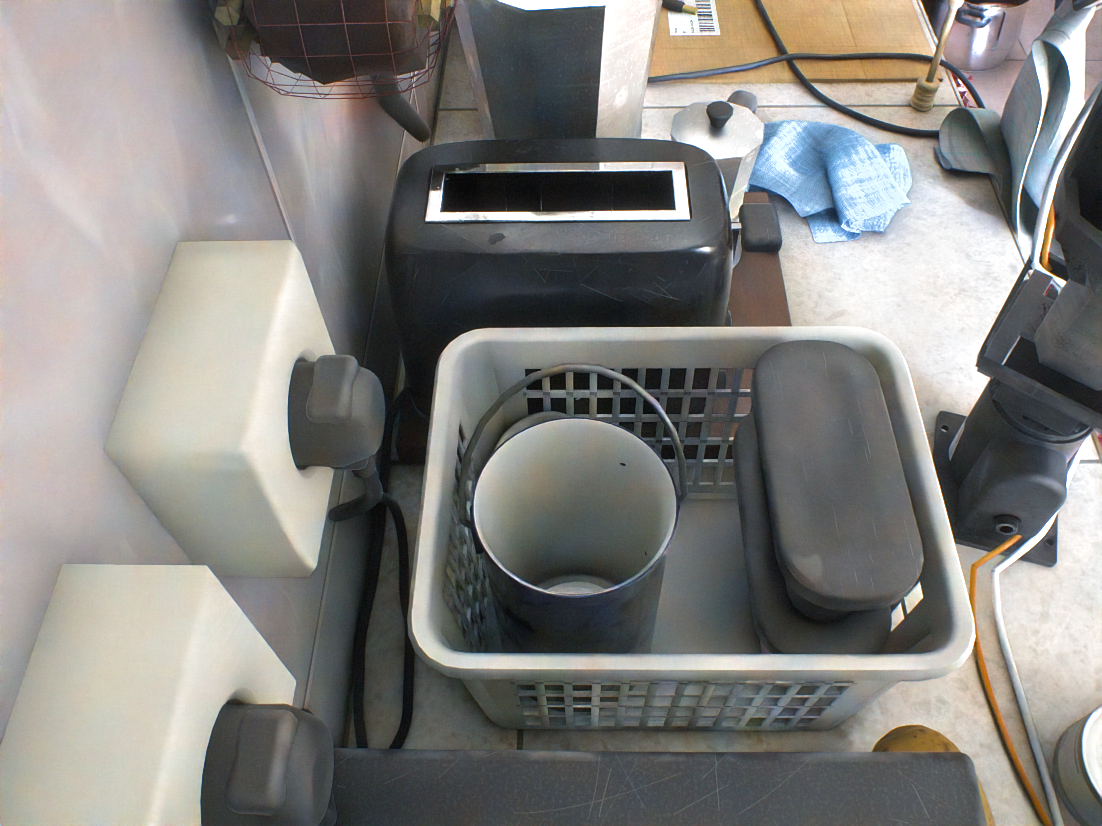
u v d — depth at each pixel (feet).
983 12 6.996
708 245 1.561
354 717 1.693
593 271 1.572
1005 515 1.783
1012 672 1.708
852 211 2.387
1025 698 1.679
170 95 0.982
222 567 1.048
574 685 1.551
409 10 1.001
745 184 2.067
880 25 2.970
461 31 1.782
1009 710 1.682
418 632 1.289
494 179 1.686
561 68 1.672
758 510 1.550
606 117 1.802
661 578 1.406
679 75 2.803
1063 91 2.130
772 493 1.341
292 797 0.751
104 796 0.662
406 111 1.798
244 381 0.886
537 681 1.386
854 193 2.423
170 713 0.698
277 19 1.002
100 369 0.839
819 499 1.338
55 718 0.697
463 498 1.303
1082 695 1.693
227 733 0.768
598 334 1.601
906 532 1.292
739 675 1.248
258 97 1.254
